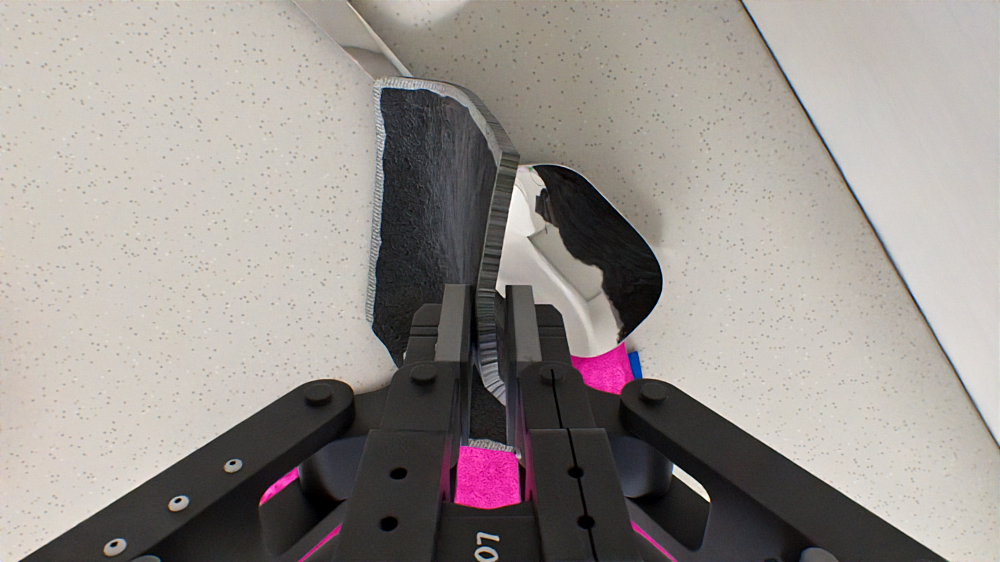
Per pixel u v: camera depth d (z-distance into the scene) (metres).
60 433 0.277
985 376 0.292
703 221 0.288
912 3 0.199
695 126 0.282
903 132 0.240
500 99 0.274
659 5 0.274
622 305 0.274
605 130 0.279
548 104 0.276
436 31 0.268
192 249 0.272
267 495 0.268
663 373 0.296
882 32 0.218
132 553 0.082
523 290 0.154
